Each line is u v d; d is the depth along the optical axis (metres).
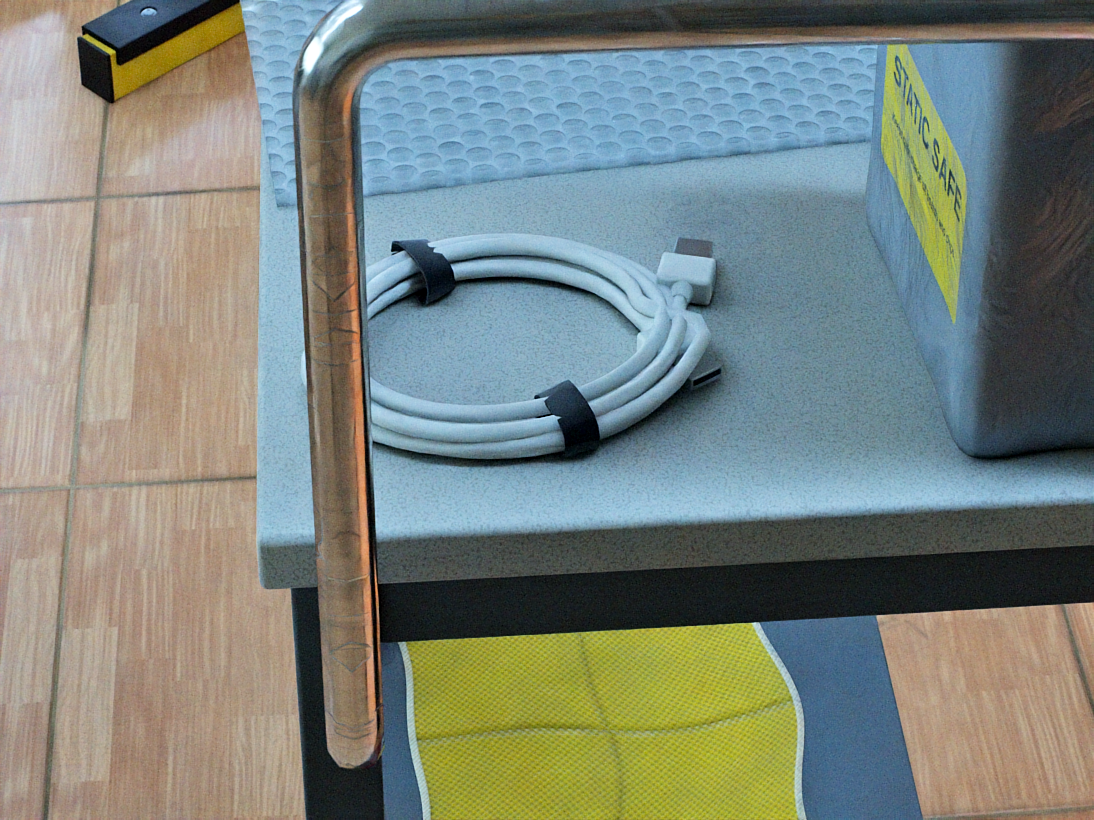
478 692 1.679
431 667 1.696
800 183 1.010
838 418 0.907
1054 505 0.877
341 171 0.708
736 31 0.691
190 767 1.984
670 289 0.950
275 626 2.095
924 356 0.920
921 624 2.090
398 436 0.890
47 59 2.719
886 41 0.697
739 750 1.640
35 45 2.740
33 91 2.674
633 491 0.880
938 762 1.980
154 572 2.142
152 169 2.565
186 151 2.587
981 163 0.831
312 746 0.922
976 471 0.886
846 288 0.961
